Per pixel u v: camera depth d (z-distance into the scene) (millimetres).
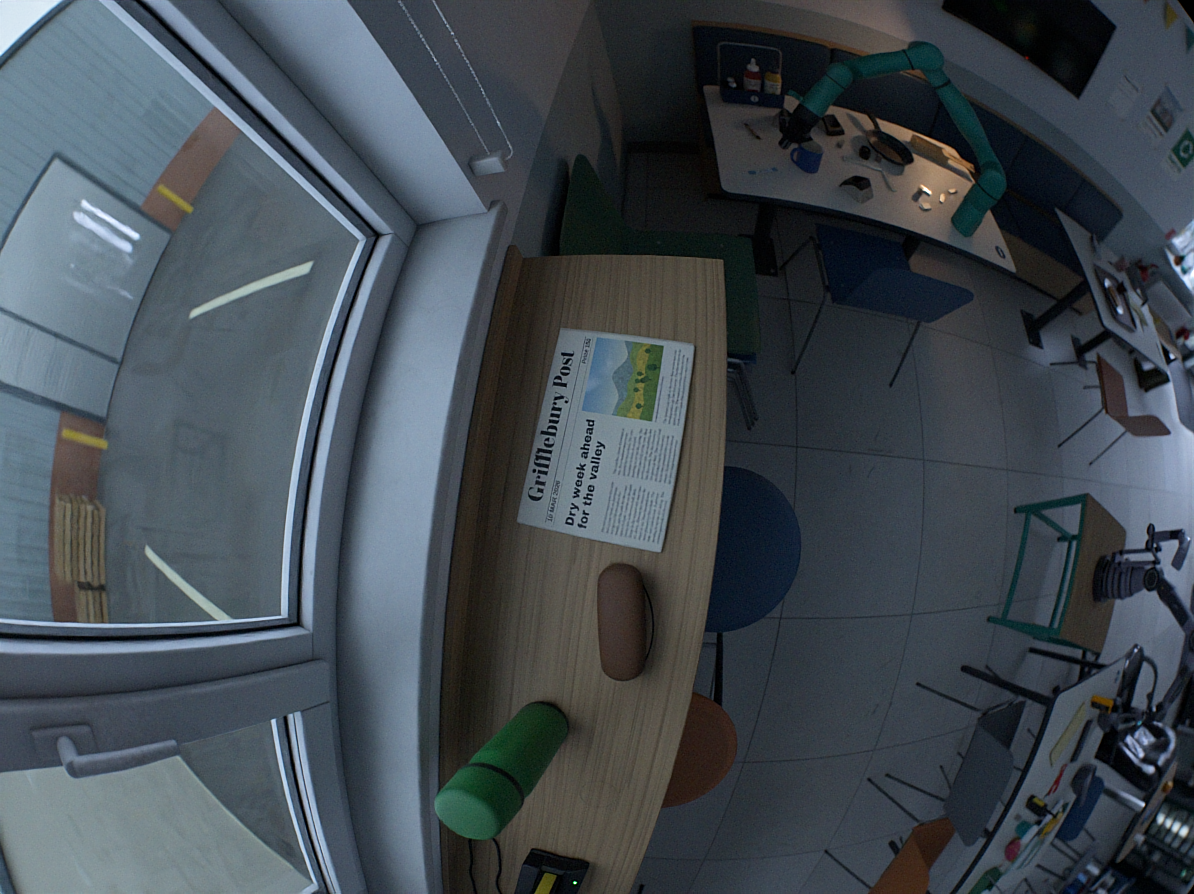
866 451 1417
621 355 600
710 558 528
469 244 554
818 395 1507
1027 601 997
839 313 1537
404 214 548
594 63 1063
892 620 1252
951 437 1308
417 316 547
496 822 268
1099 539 520
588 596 554
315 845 330
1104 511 525
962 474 1264
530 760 376
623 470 569
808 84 1086
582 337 619
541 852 465
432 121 374
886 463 1384
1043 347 1148
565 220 797
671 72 1317
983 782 455
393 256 548
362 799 431
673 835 1251
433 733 505
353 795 435
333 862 322
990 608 1086
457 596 556
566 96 825
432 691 512
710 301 593
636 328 610
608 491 568
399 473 506
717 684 885
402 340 545
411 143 406
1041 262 946
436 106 370
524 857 476
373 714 454
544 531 585
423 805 418
